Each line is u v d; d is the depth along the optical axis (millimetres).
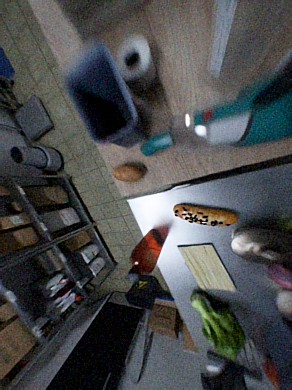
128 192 458
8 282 1185
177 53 287
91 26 316
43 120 1461
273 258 253
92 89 299
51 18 360
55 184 1696
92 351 1390
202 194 349
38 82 1407
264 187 294
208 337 372
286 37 227
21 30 1281
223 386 333
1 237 1032
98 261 1759
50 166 1559
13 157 1385
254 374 487
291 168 267
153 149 309
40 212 1608
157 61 305
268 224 316
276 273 300
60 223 1466
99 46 224
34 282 1345
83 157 1521
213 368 586
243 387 336
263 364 431
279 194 289
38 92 1450
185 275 464
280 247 258
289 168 268
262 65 248
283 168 272
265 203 304
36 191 1350
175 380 1152
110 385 1103
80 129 1409
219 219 318
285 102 169
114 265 1887
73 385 1160
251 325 431
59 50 381
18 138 1660
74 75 263
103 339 1484
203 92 293
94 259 1776
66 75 261
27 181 1592
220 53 210
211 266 404
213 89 285
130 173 369
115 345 1393
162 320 1449
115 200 1559
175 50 287
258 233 272
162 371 1229
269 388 499
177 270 470
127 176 374
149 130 363
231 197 326
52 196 1467
